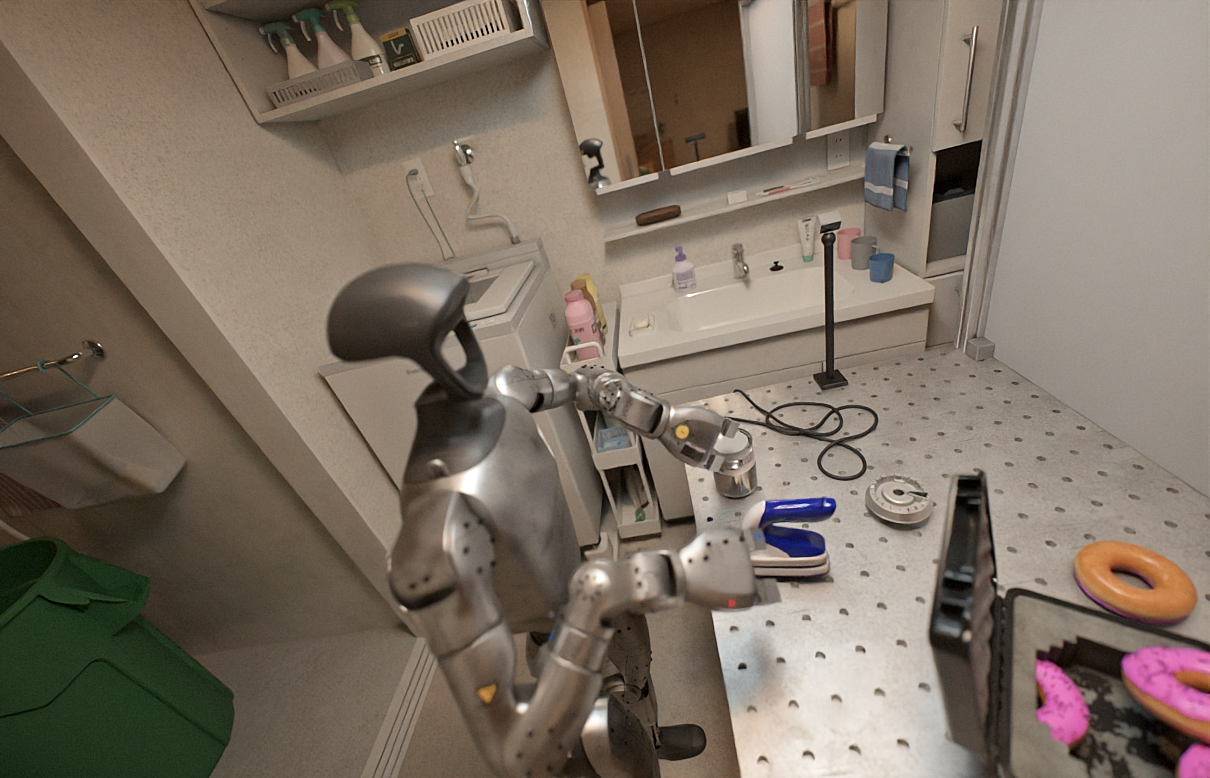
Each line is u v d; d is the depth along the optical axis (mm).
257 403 1139
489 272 1592
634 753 657
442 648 396
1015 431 829
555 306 1649
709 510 847
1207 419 626
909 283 1298
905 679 552
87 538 1495
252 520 1443
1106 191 697
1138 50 616
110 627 1250
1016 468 763
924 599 625
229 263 1095
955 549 425
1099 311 749
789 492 837
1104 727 465
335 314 412
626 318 1592
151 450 1226
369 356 417
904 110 1250
